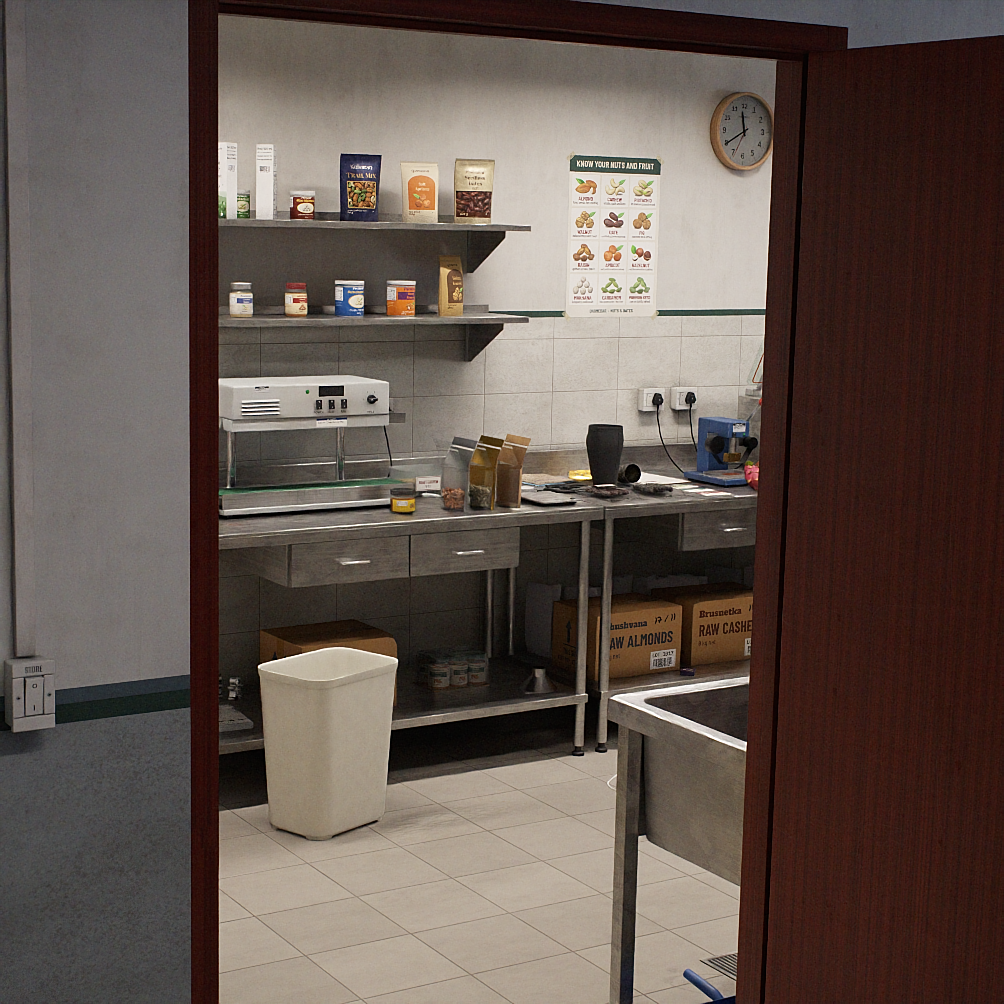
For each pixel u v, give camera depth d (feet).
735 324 24.388
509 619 22.912
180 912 8.080
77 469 7.556
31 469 7.408
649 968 15.244
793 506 9.509
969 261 8.437
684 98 23.451
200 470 7.842
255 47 20.328
